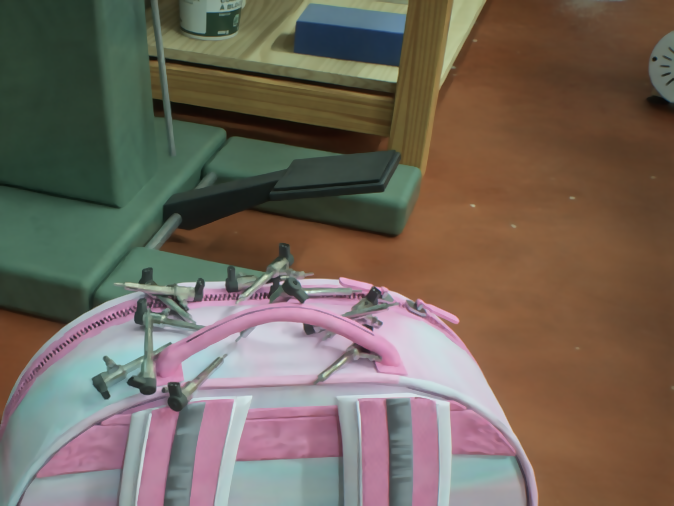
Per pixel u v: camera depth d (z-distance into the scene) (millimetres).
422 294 1504
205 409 547
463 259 1587
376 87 1784
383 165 1435
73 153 1512
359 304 603
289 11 2061
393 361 571
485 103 2088
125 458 562
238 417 555
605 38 2421
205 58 1863
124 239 1470
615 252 1615
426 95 1701
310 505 607
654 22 2524
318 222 1672
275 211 1681
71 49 1433
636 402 1311
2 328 1410
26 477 577
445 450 577
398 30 1807
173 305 605
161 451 557
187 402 539
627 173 1843
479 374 633
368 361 576
